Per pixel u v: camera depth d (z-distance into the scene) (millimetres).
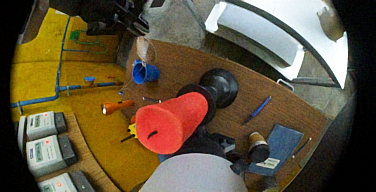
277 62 669
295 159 192
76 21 777
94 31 110
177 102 68
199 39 1117
